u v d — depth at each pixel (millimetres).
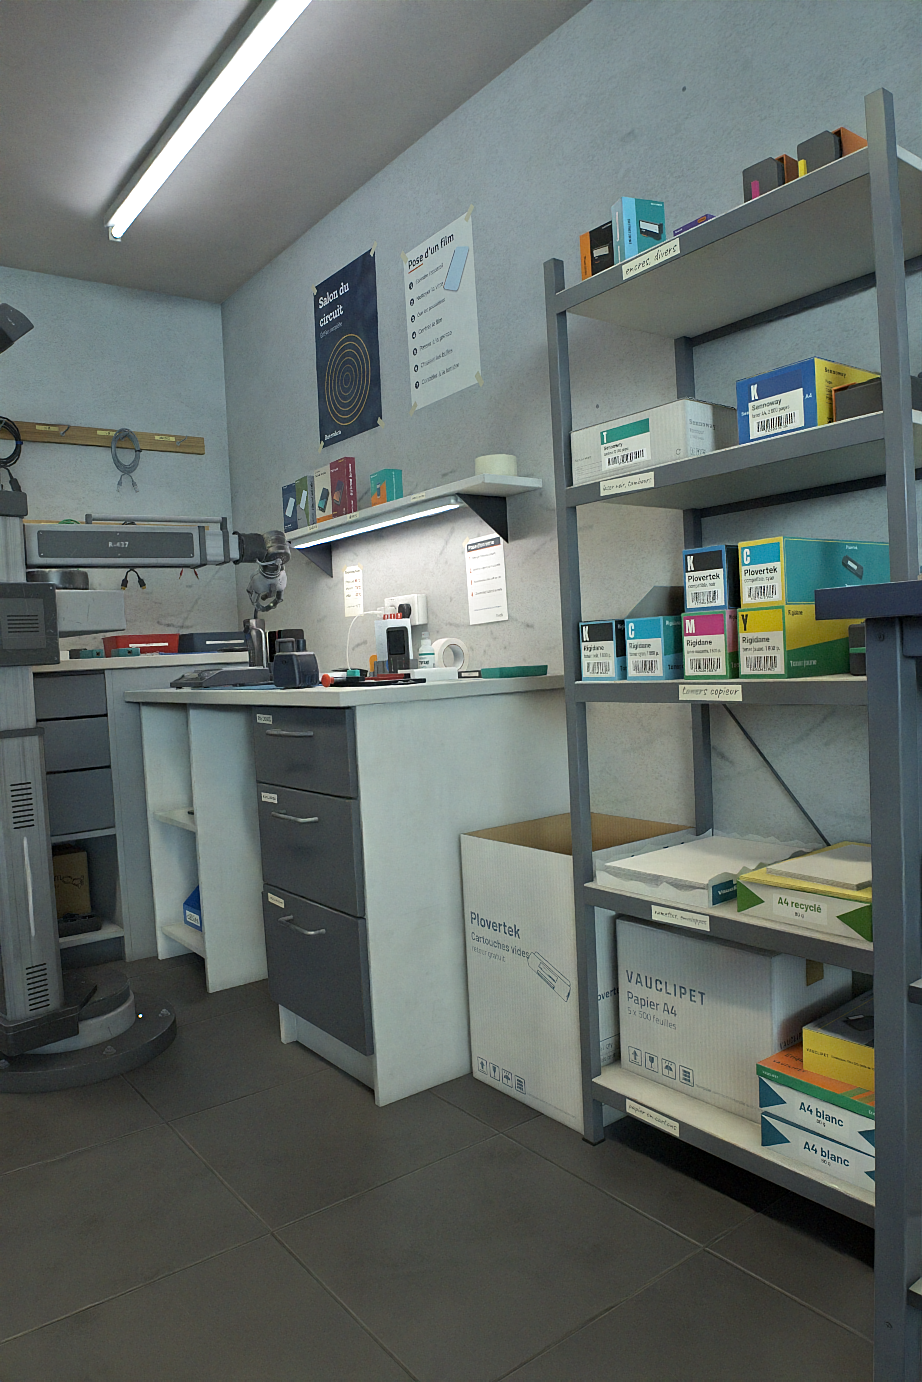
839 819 1576
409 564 2552
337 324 2765
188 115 2150
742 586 1297
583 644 1535
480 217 2213
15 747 1882
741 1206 1385
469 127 2222
